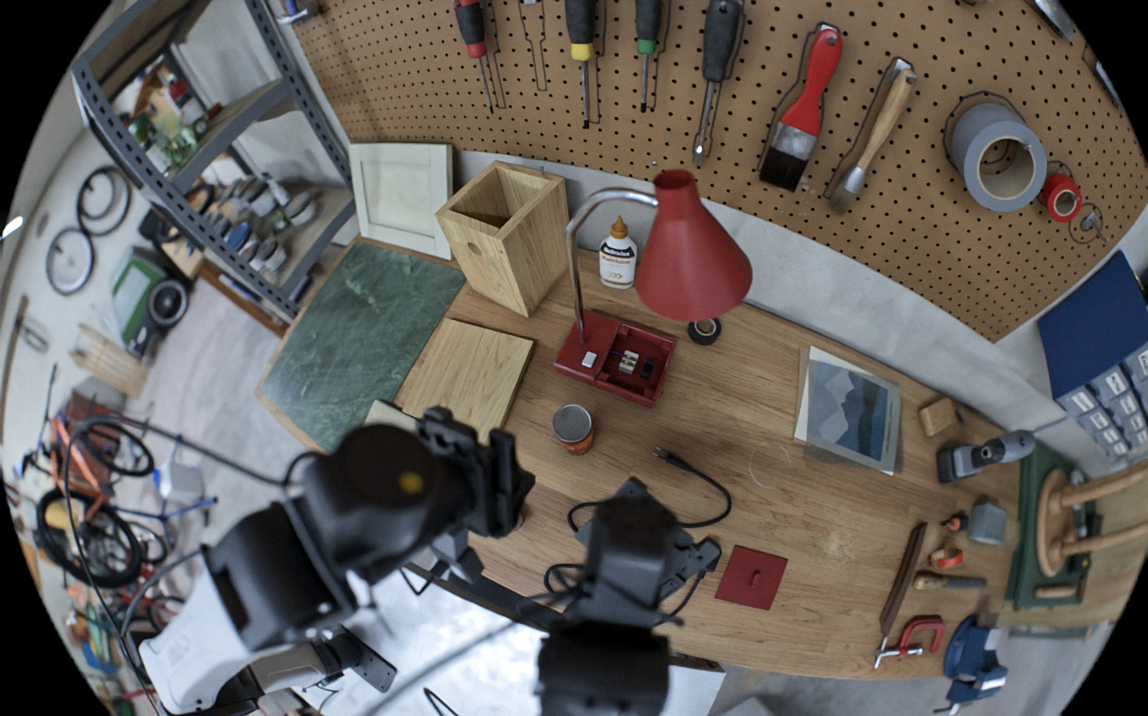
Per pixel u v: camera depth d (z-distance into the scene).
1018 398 0.414
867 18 0.162
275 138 0.736
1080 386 0.160
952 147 0.202
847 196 0.332
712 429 0.572
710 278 0.296
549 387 0.617
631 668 0.148
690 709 0.361
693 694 0.373
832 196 0.355
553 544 0.509
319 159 0.788
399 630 0.429
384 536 0.146
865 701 0.787
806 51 0.233
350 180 0.776
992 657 0.203
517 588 0.480
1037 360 0.320
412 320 0.688
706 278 0.296
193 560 1.125
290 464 0.147
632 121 0.423
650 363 0.602
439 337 0.649
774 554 0.475
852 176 0.308
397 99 0.498
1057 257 0.176
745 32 0.248
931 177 0.261
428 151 0.584
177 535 1.179
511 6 0.300
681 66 0.320
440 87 0.455
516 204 0.626
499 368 0.617
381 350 0.663
